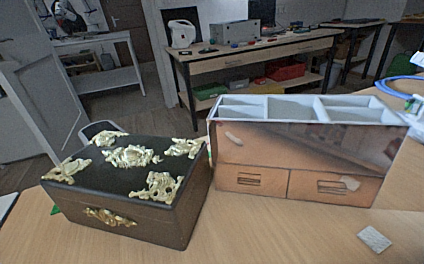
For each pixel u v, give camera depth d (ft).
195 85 8.429
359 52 9.353
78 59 15.072
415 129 1.667
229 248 1.023
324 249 0.977
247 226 1.115
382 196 1.196
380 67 7.986
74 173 1.080
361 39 8.388
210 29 6.953
